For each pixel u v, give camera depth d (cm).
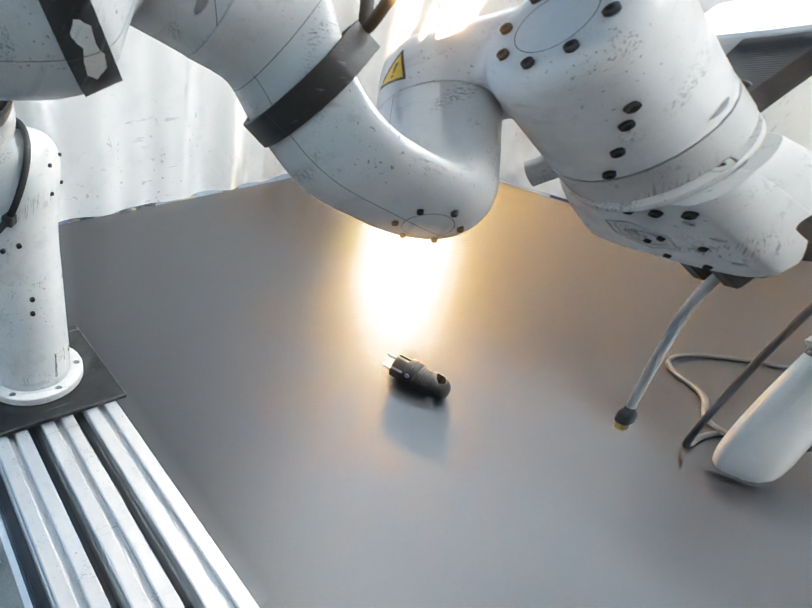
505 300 101.9
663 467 71.3
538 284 106.0
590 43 33.1
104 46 30.3
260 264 115.3
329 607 57.1
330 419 78.5
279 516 65.8
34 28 29.3
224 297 105.2
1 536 146.4
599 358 88.1
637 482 69.4
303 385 84.4
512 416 78.2
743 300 100.2
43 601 58.3
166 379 86.3
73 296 107.0
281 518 65.6
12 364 74.1
